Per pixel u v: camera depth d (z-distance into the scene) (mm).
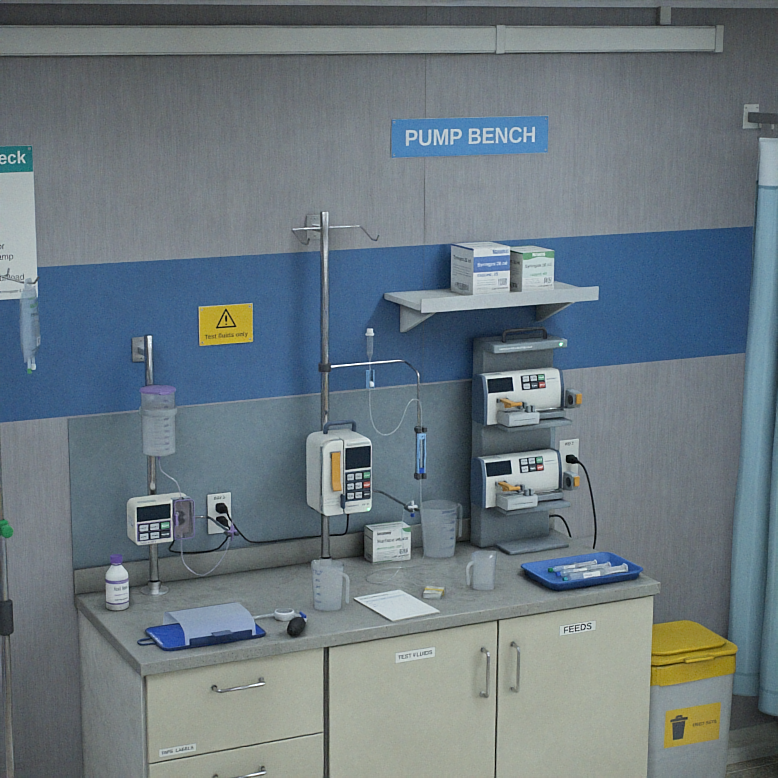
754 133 5613
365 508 4997
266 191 4939
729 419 5784
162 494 4851
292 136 4942
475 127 5178
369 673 4689
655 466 5691
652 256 5534
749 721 6064
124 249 4794
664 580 5793
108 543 4929
